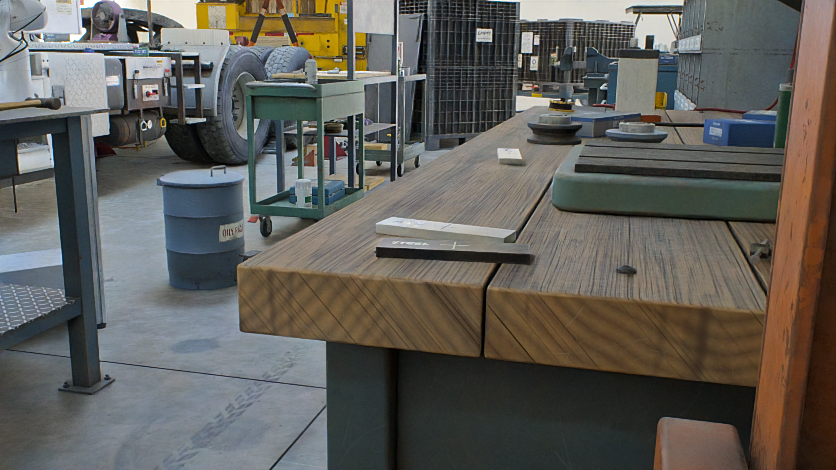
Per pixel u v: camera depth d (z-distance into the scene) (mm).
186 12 24448
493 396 602
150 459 2115
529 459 606
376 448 613
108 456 2126
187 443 2203
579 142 1328
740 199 727
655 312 499
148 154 7971
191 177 3526
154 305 3363
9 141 2289
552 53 11481
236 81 7090
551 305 514
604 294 509
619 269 560
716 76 2262
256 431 2278
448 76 8592
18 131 2161
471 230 644
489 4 8616
